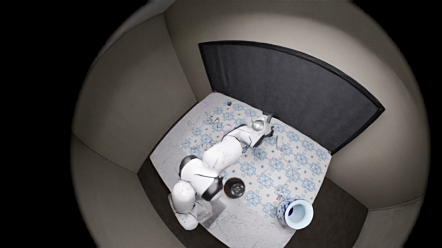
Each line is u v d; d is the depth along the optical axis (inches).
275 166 38.47
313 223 53.98
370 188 38.35
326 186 63.40
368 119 18.47
